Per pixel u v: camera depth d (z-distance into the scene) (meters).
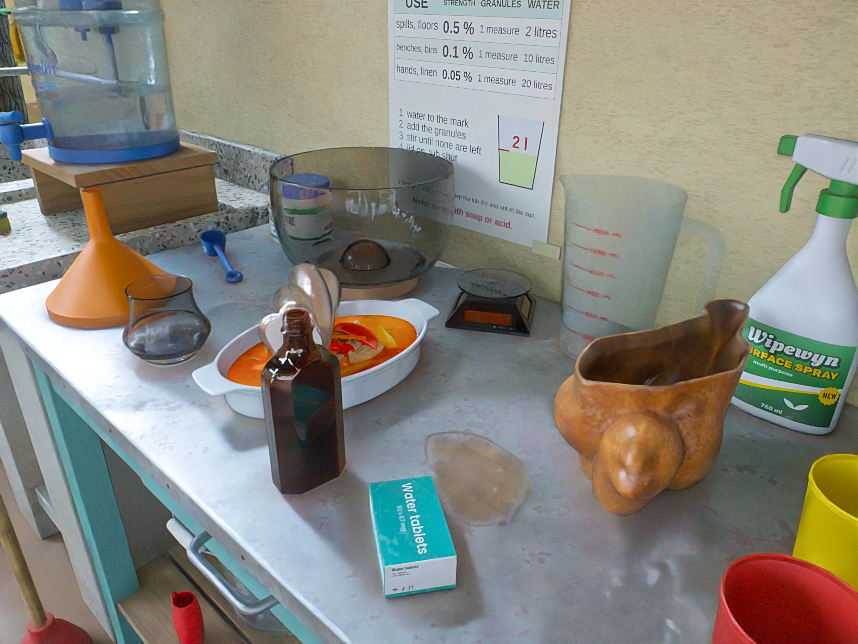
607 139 0.761
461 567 0.465
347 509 0.517
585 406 0.486
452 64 0.874
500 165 0.874
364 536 0.491
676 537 0.494
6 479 1.685
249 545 0.481
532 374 0.708
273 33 1.118
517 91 0.819
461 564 0.468
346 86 1.035
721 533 0.498
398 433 0.608
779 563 0.356
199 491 0.532
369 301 0.774
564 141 0.800
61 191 1.201
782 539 0.493
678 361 0.569
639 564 0.470
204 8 1.235
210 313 0.831
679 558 0.475
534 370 0.715
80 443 0.972
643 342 0.545
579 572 0.463
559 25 0.752
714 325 0.592
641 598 0.443
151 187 1.093
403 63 0.933
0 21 3.419
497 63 0.825
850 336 0.564
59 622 1.206
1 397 1.334
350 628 0.419
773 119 0.635
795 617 0.362
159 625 1.075
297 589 0.446
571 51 0.756
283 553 0.474
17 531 1.522
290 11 1.069
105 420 0.629
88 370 0.701
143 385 0.676
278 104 1.172
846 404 0.663
